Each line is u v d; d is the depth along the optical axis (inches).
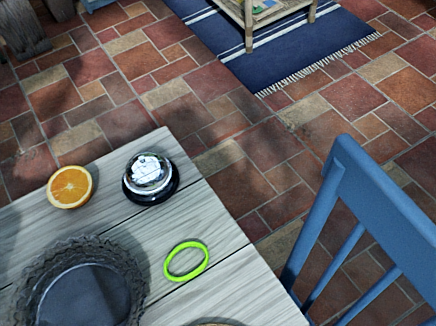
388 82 69.94
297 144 64.23
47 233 25.53
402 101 67.33
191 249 24.11
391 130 64.22
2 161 67.45
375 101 67.82
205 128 67.64
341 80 71.13
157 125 68.95
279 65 74.18
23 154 67.80
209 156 64.36
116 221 25.59
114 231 25.21
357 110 67.06
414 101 67.11
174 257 23.92
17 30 76.47
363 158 18.84
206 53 78.04
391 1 82.12
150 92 73.43
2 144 69.43
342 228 55.69
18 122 72.01
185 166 27.51
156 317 22.08
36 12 90.39
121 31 84.04
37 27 78.09
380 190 18.11
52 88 76.18
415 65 71.65
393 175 59.65
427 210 56.12
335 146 19.98
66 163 65.98
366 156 18.91
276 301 22.02
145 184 24.86
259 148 64.42
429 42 74.59
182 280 22.81
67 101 73.92
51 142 68.76
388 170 60.19
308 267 53.05
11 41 77.36
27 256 24.76
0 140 69.98
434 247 16.39
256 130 66.50
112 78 76.33
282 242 55.28
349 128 65.13
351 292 50.82
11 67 80.64
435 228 16.68
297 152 63.38
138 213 25.90
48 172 65.27
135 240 24.75
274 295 22.21
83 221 25.79
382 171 18.42
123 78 76.09
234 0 76.68
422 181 58.69
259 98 70.25
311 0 75.71
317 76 72.16
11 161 67.18
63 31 85.69
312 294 28.15
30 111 73.29
